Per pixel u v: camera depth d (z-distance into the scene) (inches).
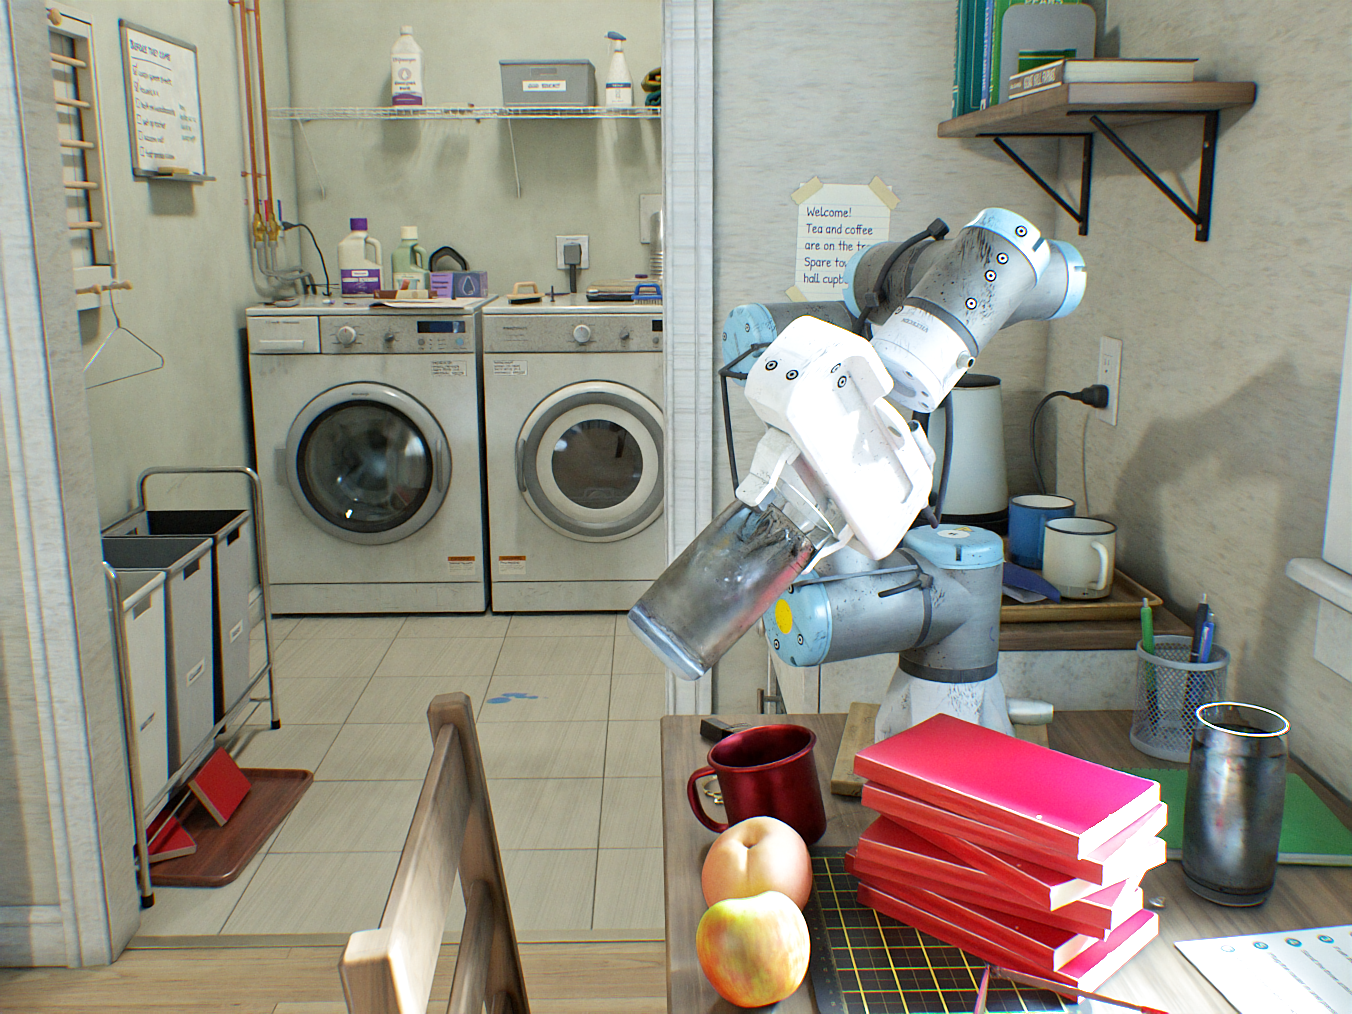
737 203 76.52
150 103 125.47
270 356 152.57
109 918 85.73
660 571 159.12
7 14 73.35
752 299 77.75
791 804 39.16
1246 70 52.20
